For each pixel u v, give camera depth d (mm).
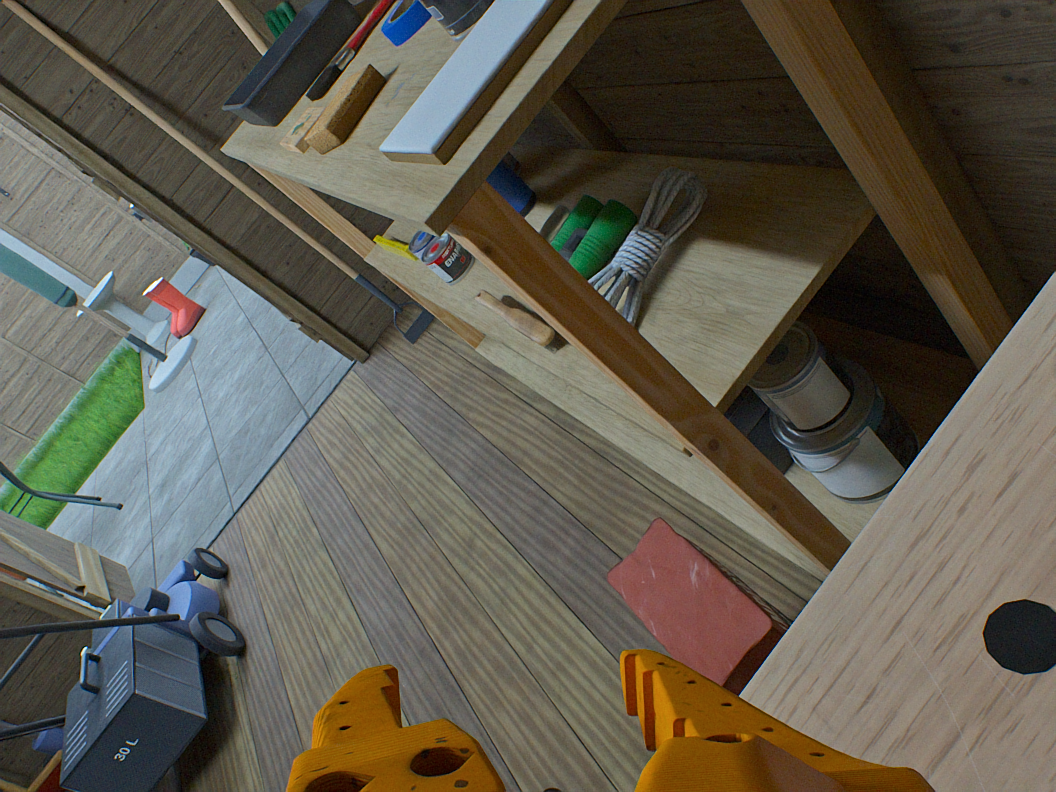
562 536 1686
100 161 2407
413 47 991
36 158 5564
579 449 1813
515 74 649
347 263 2880
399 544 2103
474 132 638
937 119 832
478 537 1884
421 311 2874
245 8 2458
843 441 1038
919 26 739
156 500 3766
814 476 1157
